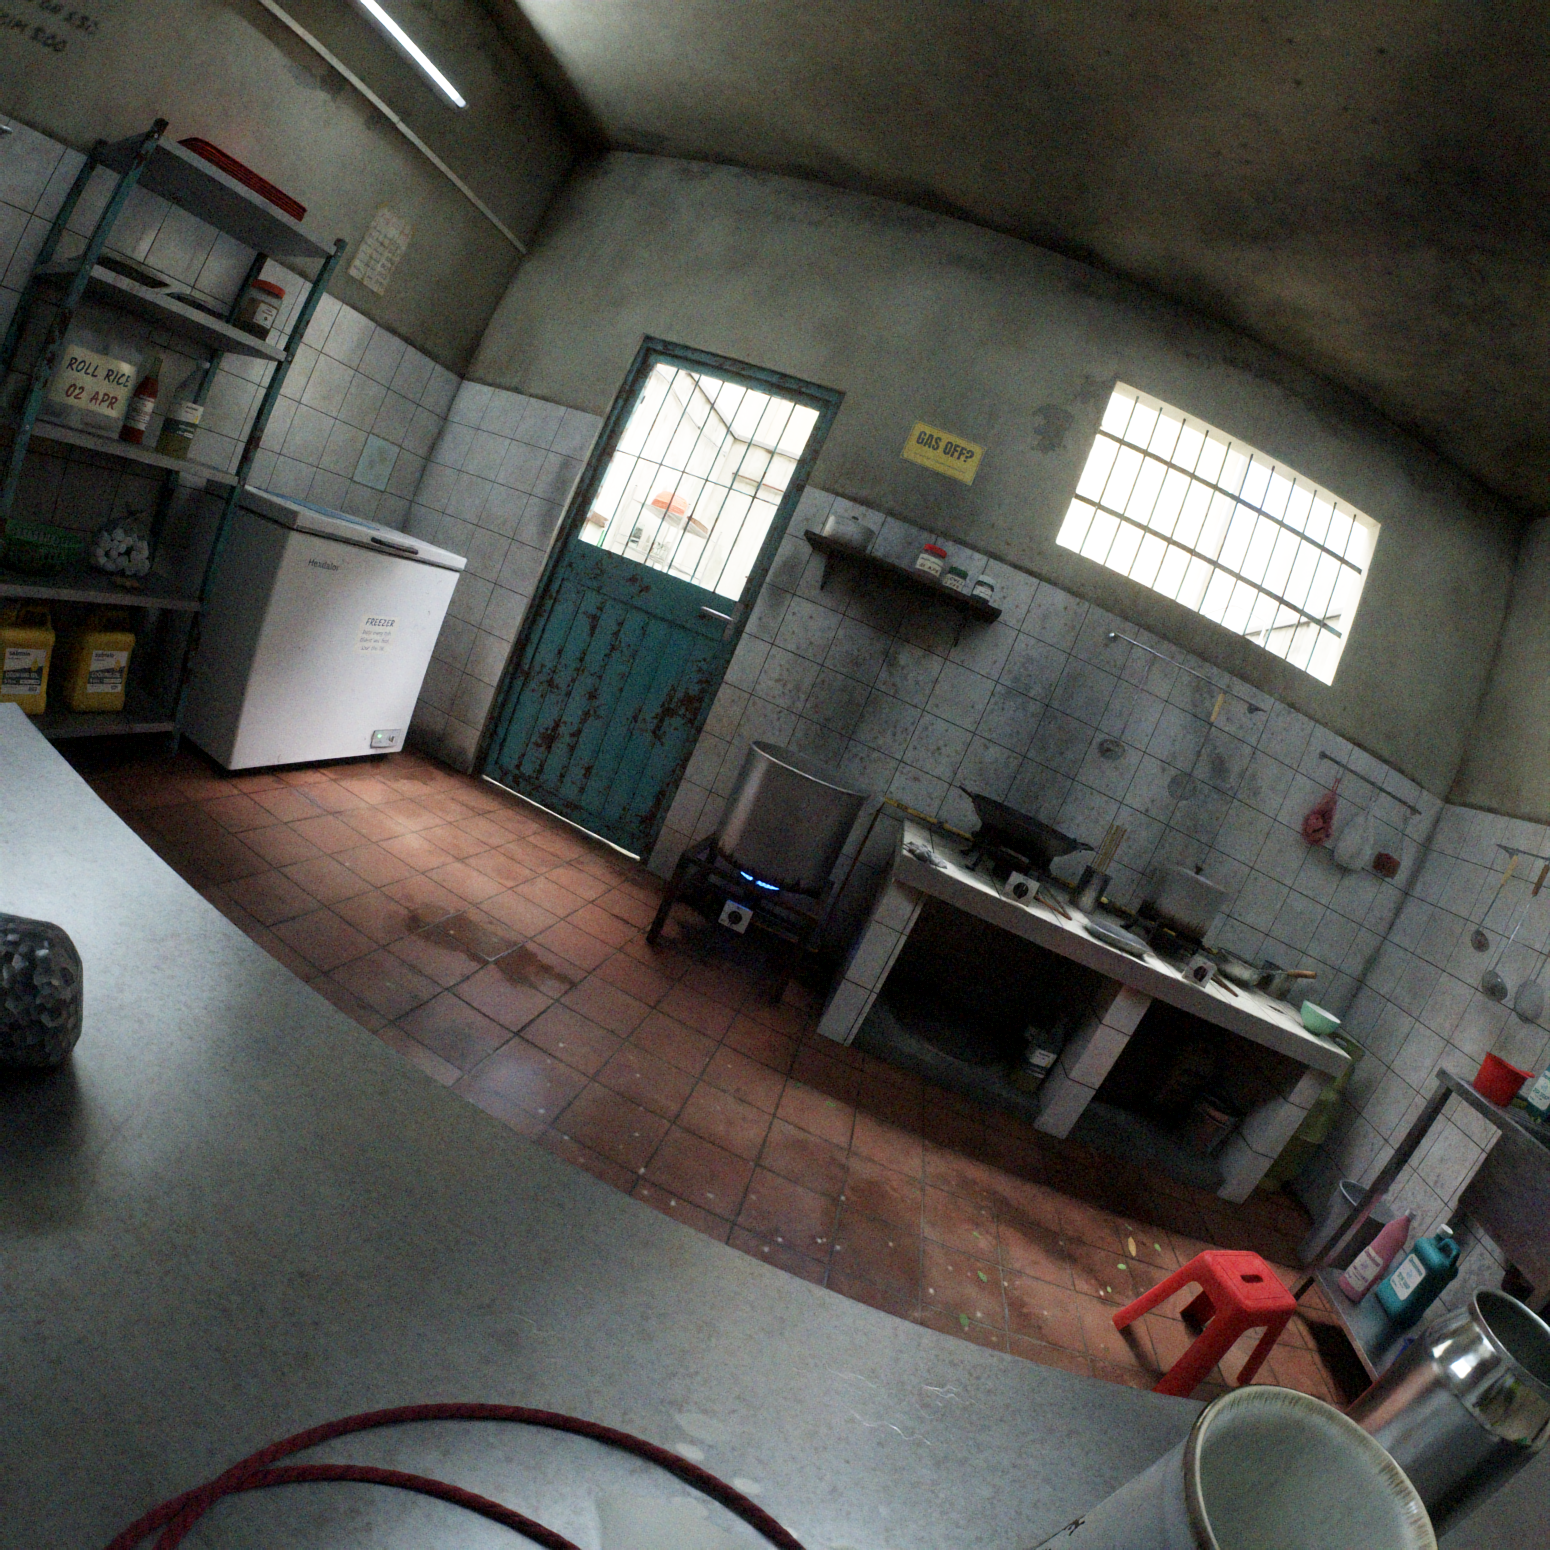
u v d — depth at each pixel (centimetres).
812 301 244.5
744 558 611.0
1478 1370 8.8
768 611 259.0
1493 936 157.6
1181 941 196.9
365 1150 19.3
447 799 257.9
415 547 226.4
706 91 197.8
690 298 254.5
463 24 162.8
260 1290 12.9
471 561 284.2
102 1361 8.4
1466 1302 99.6
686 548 619.5
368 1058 23.3
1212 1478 9.5
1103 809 238.7
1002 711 244.0
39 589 117.7
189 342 155.7
